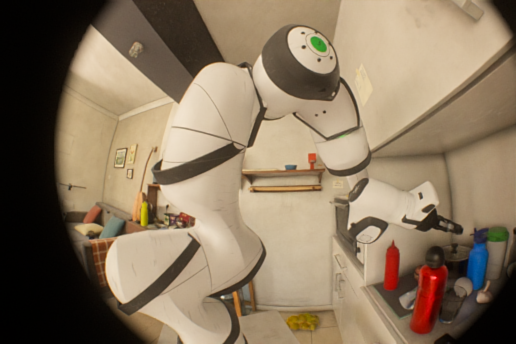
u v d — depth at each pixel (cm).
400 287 32.1
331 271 103.7
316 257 108.3
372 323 24.3
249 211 120.9
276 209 121.3
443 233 42.8
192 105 12.4
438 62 13.6
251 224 117.6
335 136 22.9
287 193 125.1
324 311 88.3
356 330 31.9
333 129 23.6
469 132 25.8
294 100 18.0
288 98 17.5
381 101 33.1
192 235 14.7
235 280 15.2
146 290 5.6
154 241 9.9
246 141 17.9
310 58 13.0
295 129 141.7
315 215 119.2
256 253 19.9
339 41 58.1
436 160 52.8
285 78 14.0
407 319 17.4
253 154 135.6
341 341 50.3
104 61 57.3
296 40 12.3
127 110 153.4
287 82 14.4
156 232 11.5
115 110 139.8
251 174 112.3
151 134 147.4
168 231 13.0
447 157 51.5
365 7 28.3
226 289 14.6
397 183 50.9
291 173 111.5
